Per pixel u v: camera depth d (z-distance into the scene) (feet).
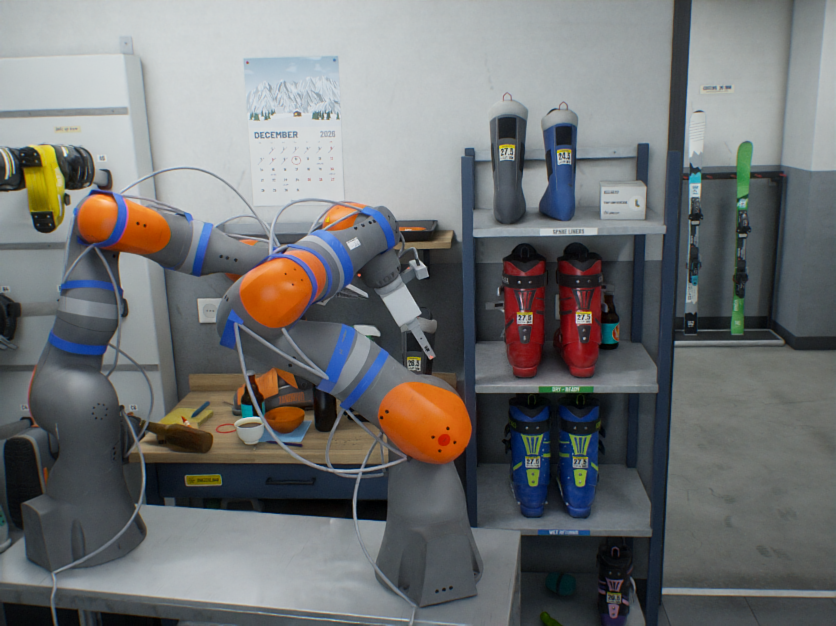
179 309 9.009
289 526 6.528
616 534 7.637
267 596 5.598
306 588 5.677
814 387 16.231
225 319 4.967
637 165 8.124
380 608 5.424
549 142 7.296
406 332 7.884
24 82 8.026
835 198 17.715
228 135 8.482
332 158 8.450
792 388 16.215
